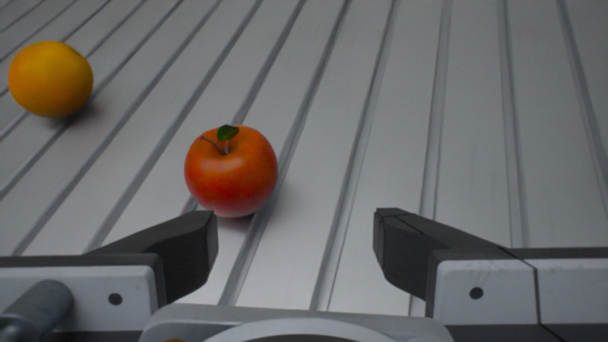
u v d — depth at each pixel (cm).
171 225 14.4
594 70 34.8
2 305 8.7
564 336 8.6
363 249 26.2
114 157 34.9
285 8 48.9
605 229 25.1
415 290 13.8
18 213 31.9
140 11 53.1
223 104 38.0
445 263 8.9
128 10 53.7
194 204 31.5
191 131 35.9
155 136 36.1
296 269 25.8
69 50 36.6
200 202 26.6
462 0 45.1
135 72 43.5
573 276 8.7
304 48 42.6
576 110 32.0
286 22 46.7
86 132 37.6
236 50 43.9
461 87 35.5
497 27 40.8
